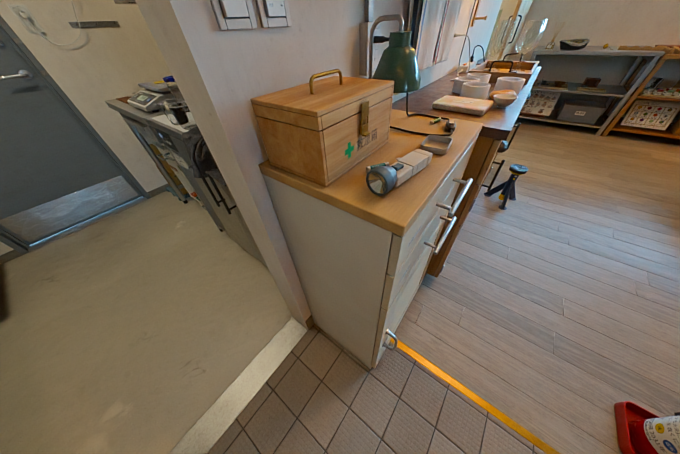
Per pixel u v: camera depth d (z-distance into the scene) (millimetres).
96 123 1611
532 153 2373
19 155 1448
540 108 2901
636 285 1196
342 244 469
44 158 1532
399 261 399
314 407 872
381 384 918
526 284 1229
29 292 1331
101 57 1514
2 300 1298
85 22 1407
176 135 908
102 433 842
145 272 1406
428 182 406
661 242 1407
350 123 391
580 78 2851
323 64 534
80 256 1534
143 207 1939
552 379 906
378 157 490
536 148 2457
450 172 486
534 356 969
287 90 432
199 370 985
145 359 1028
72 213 1741
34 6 1255
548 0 2657
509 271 1296
